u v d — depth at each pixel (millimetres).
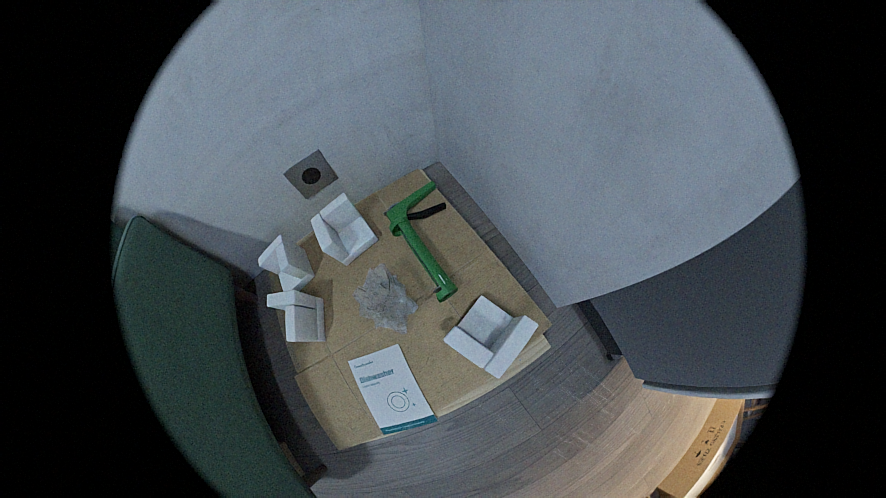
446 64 295
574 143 197
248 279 491
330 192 516
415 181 588
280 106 232
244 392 191
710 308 96
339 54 223
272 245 382
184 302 127
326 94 285
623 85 97
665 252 142
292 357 367
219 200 247
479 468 283
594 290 297
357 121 393
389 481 250
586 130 170
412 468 281
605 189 192
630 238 187
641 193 147
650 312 206
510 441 319
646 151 118
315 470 199
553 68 147
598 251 252
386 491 226
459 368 375
